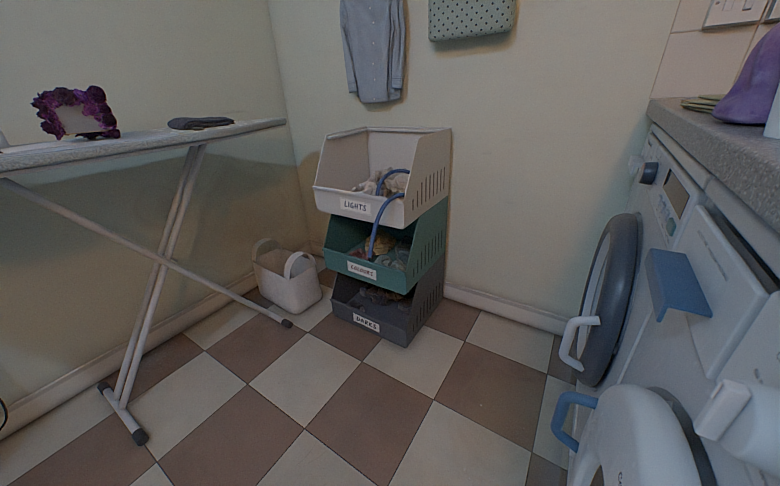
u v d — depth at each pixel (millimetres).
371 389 1058
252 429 953
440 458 849
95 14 953
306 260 1519
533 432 899
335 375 1118
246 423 971
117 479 846
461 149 1169
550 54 903
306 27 1342
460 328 1300
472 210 1244
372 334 1296
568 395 475
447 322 1338
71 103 740
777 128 278
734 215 286
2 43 819
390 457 859
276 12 1400
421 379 1083
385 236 1413
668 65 777
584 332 873
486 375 1083
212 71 1270
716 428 184
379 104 1290
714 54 728
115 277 1138
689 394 291
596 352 615
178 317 1350
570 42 867
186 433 953
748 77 354
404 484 798
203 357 1231
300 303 1422
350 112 1390
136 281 1198
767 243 230
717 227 316
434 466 832
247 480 826
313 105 1497
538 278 1201
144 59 1076
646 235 589
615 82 848
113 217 1096
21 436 973
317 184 1151
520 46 936
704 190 384
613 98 863
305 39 1370
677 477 232
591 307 903
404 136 1243
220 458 881
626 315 612
